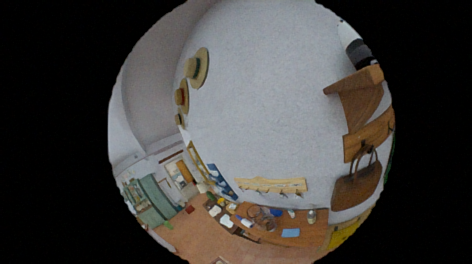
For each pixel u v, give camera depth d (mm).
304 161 298
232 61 315
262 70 270
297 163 318
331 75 153
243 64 297
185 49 511
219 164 715
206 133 649
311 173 292
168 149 2670
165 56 458
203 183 1180
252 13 147
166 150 2579
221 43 300
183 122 974
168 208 1348
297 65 202
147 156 1742
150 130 1475
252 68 286
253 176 506
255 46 239
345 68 109
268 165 408
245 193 674
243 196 732
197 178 3258
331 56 122
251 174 509
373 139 84
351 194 106
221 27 249
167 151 2605
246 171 525
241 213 570
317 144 252
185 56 538
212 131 583
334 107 184
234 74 336
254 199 637
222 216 758
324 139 232
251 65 282
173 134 3051
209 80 436
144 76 389
